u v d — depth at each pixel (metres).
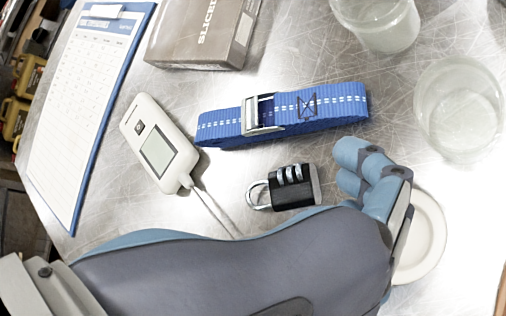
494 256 0.199
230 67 0.332
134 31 0.436
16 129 1.730
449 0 0.241
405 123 0.250
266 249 0.088
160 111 0.368
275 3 0.330
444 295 0.213
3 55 1.900
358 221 0.097
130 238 0.082
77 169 0.453
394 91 0.258
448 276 0.215
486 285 0.197
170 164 0.338
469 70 0.228
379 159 0.146
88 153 0.443
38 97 0.594
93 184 0.435
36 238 1.696
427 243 0.226
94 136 0.441
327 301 0.087
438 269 0.220
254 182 0.297
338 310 0.092
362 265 0.092
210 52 0.326
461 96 0.230
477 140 0.220
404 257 0.233
